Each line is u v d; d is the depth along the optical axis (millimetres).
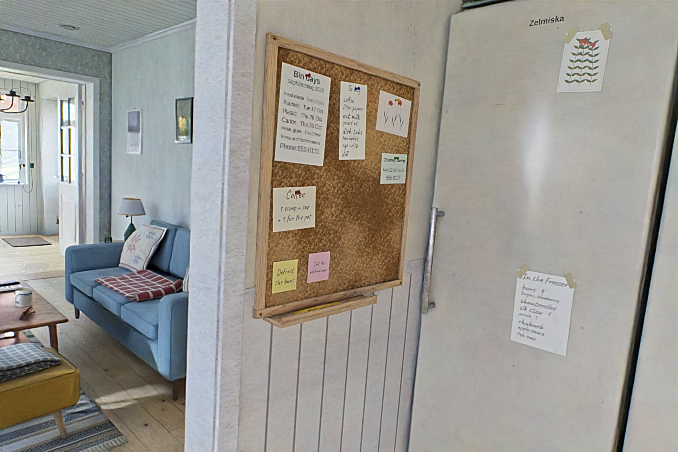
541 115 1229
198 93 974
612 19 1104
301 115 1039
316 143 1085
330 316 1230
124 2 3361
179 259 3412
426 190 1481
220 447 1009
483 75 1336
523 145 1266
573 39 1164
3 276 4692
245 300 1008
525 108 1257
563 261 1208
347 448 1371
